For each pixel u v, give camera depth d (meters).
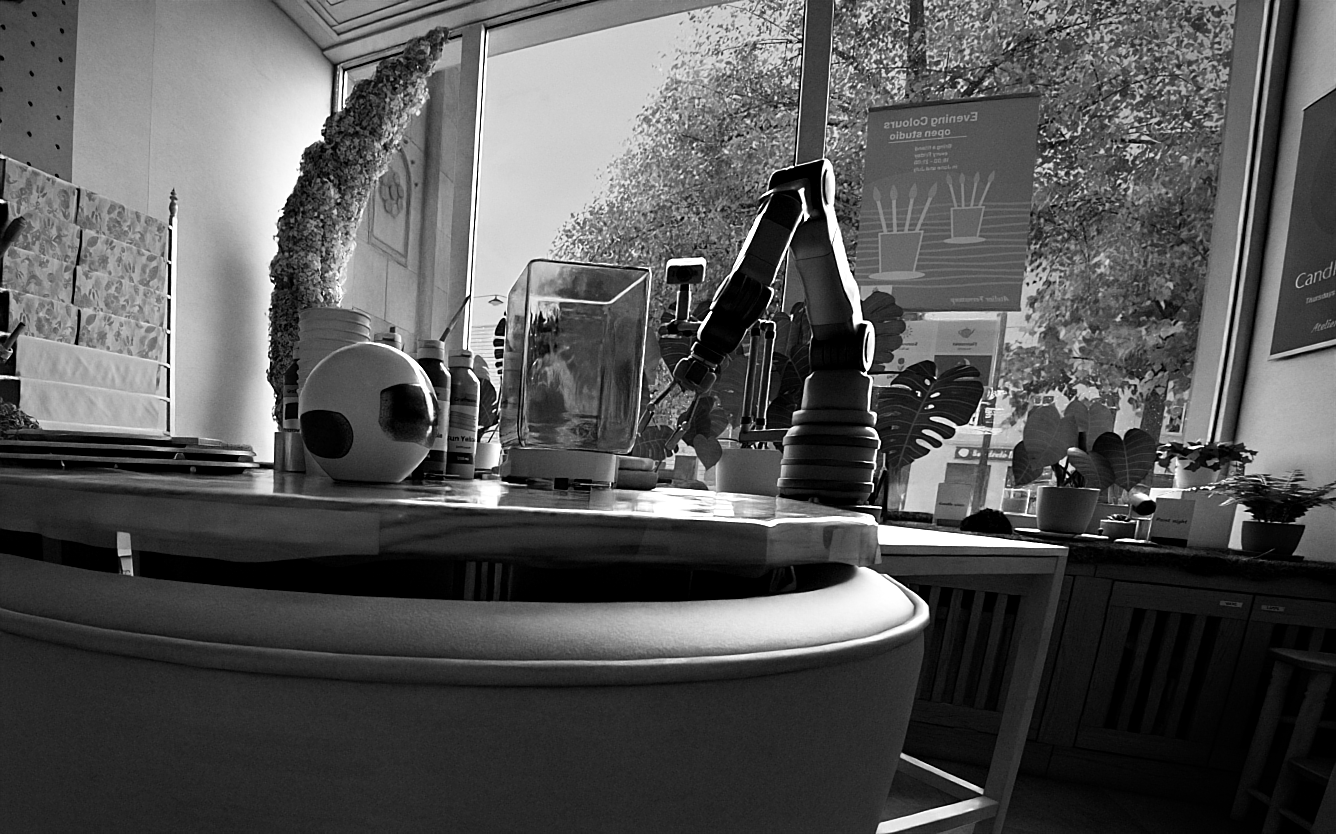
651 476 0.759
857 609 0.227
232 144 2.775
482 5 2.805
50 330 2.034
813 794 0.191
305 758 0.156
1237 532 1.803
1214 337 1.977
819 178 0.825
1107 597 1.465
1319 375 1.522
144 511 0.233
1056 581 0.983
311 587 1.334
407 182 4.163
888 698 0.211
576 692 0.158
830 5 2.243
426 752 0.155
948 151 2.158
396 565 1.297
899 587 0.327
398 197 4.104
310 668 0.152
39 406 2.036
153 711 0.161
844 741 0.195
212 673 0.157
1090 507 1.602
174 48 2.415
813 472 1.098
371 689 0.154
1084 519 1.612
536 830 0.161
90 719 0.167
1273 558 1.401
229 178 2.791
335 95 3.343
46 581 0.200
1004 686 1.598
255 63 2.818
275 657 0.153
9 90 1.855
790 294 2.460
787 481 1.143
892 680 0.210
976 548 0.894
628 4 2.749
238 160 2.822
